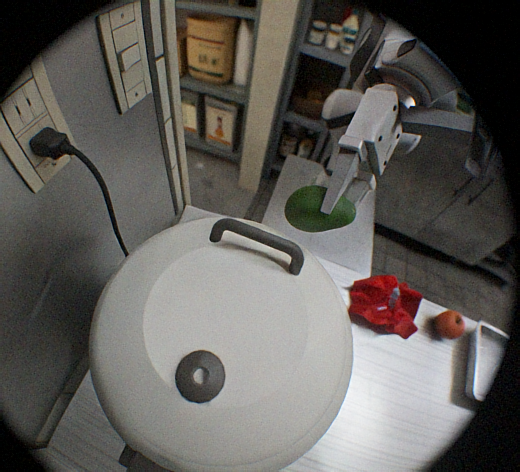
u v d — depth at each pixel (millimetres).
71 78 215
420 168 1147
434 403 437
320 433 224
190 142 1796
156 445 194
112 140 311
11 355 265
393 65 229
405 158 1143
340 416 420
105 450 363
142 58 285
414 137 534
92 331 251
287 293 258
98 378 224
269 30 914
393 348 487
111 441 371
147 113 354
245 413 203
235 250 278
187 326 233
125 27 234
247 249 280
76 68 215
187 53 1343
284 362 225
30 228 243
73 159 264
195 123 1711
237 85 1452
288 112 1377
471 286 1534
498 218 1123
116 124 305
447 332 472
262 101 1188
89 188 306
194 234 291
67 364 390
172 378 210
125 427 206
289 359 227
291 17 844
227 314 242
